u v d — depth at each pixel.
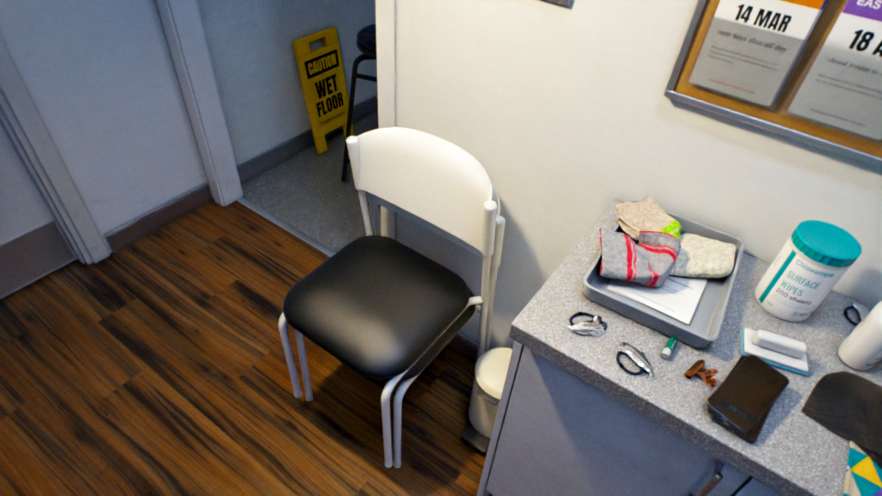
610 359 0.922
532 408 1.142
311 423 1.768
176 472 1.619
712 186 1.125
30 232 2.027
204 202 2.559
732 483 0.911
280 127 2.762
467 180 1.356
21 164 1.902
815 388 0.905
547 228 1.453
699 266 1.061
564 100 1.219
